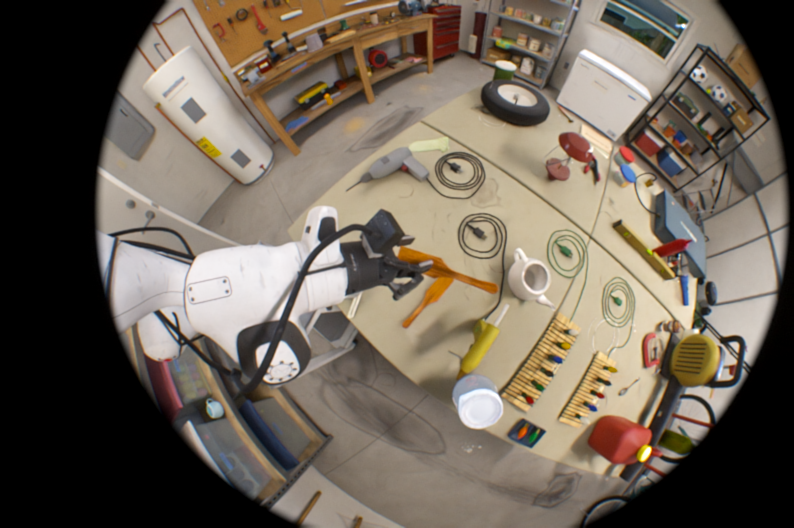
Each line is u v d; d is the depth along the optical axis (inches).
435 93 86.49
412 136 31.02
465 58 111.84
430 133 31.43
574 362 16.03
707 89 26.51
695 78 29.31
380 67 84.77
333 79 77.48
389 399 33.33
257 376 2.76
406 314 19.13
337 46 50.11
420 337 18.04
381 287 20.35
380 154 29.10
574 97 78.61
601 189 27.58
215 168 50.77
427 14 66.94
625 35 47.83
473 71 101.08
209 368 15.26
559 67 87.73
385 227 8.55
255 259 5.03
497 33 85.52
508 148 30.43
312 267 6.60
